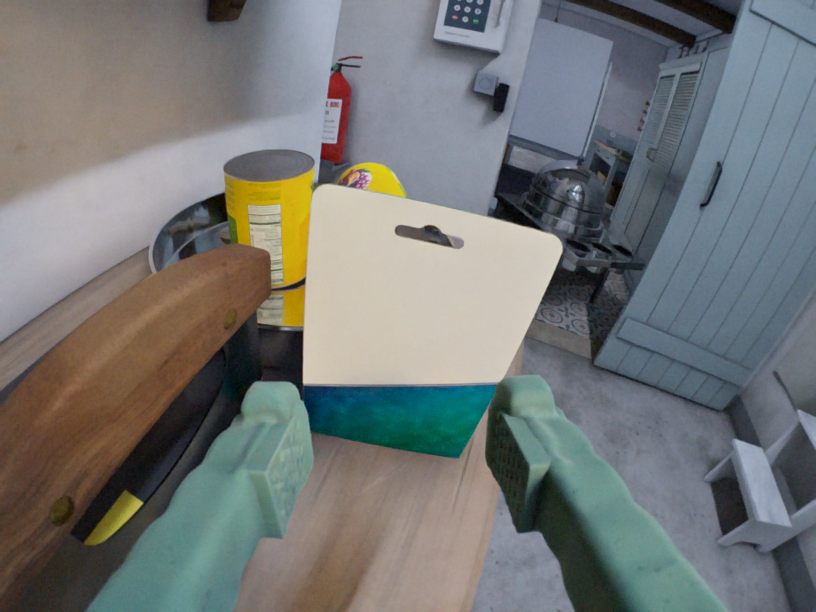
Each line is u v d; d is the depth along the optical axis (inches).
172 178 13.65
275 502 2.98
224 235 14.57
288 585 5.40
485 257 5.38
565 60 75.96
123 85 9.24
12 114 5.98
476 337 6.25
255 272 5.52
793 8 24.08
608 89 166.34
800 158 34.20
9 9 4.55
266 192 10.04
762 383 53.86
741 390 59.75
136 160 11.38
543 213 75.04
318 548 6.14
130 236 12.53
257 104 16.82
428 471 8.03
